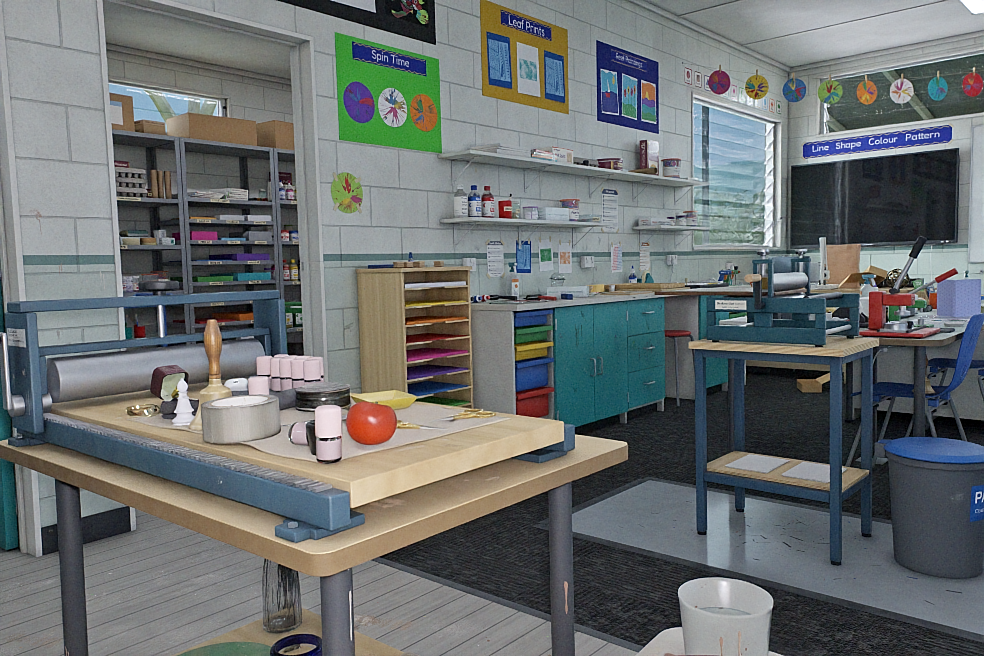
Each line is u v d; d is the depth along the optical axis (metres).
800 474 2.712
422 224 4.210
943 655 1.979
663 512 3.111
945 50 7.143
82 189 2.906
